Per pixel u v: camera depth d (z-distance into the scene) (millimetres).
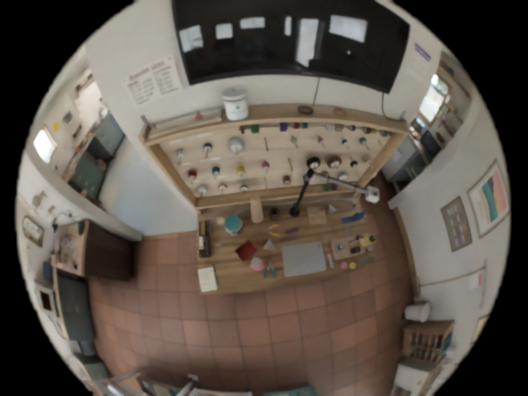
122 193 2103
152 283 1577
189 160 695
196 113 479
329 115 492
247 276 948
